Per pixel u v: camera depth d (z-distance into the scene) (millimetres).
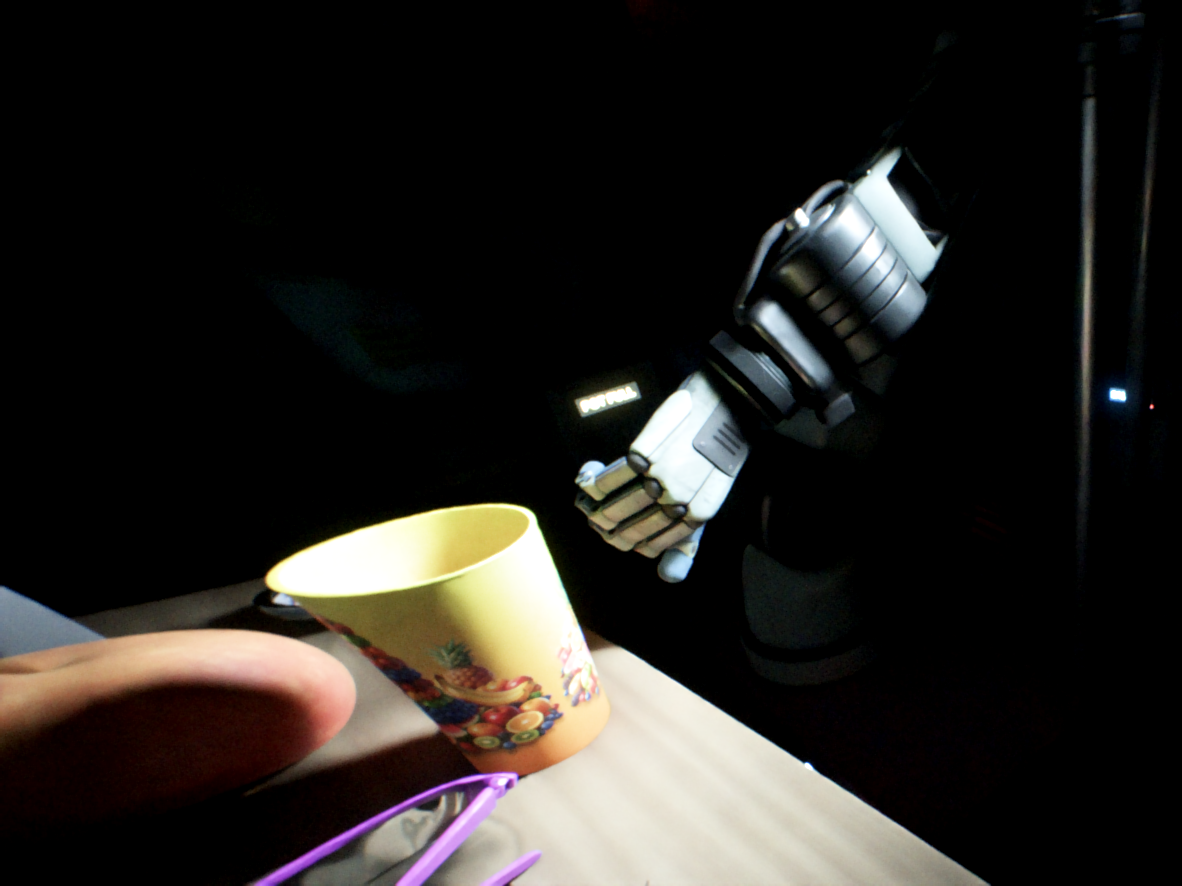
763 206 2340
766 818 340
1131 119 2196
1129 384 1026
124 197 1542
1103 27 446
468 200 1540
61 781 356
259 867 358
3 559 1575
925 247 478
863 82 2530
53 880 375
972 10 669
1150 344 988
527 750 370
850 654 790
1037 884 790
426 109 1718
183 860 370
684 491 419
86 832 375
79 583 1613
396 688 451
